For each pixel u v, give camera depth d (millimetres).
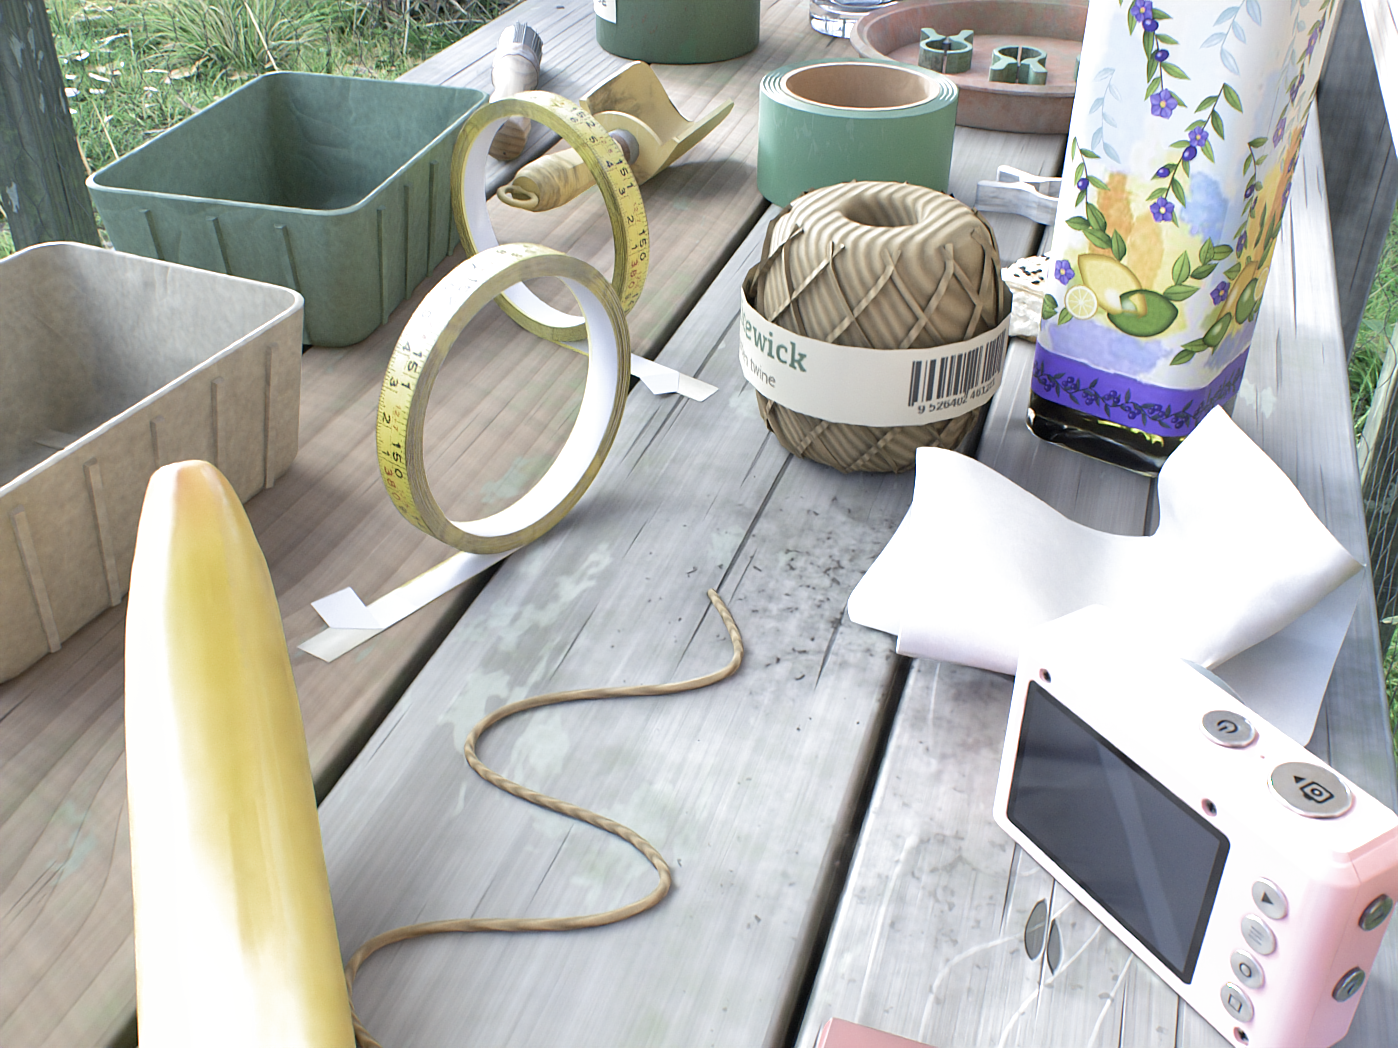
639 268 521
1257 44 400
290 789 297
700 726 375
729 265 621
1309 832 266
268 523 451
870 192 472
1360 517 464
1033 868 336
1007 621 383
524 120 722
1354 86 871
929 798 354
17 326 476
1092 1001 305
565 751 367
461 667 394
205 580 310
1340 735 376
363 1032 293
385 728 373
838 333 442
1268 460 391
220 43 3600
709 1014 301
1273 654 393
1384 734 377
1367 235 912
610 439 457
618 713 379
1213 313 445
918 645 384
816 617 415
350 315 538
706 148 744
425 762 363
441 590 422
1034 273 560
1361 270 924
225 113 612
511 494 467
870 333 442
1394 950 318
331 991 269
